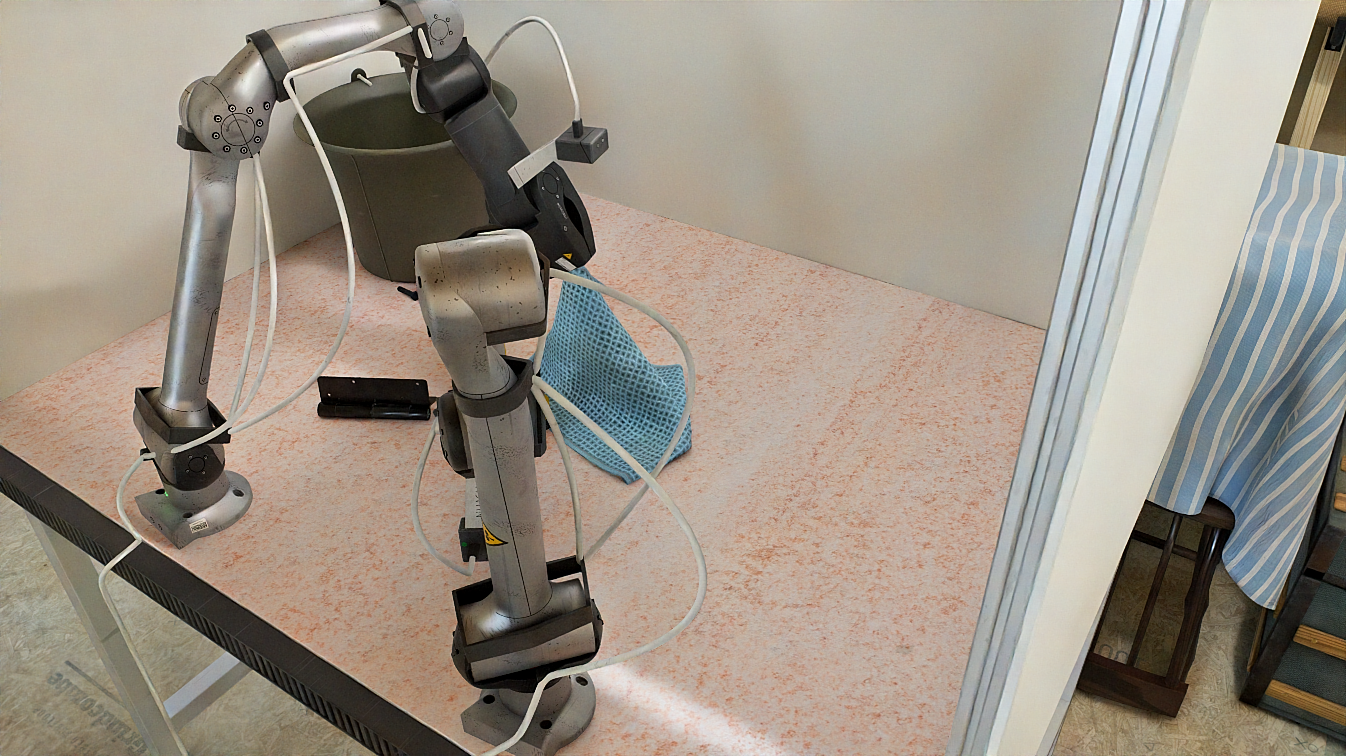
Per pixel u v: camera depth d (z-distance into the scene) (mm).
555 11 1643
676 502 1170
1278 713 1903
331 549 1117
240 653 1046
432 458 1238
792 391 1336
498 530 783
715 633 1017
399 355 1415
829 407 1308
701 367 1382
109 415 1314
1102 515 616
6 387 1343
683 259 1618
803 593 1058
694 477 1204
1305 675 1831
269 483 1205
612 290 740
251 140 980
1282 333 1443
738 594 1058
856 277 1567
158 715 1674
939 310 1489
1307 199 1567
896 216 1487
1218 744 1880
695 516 1152
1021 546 458
